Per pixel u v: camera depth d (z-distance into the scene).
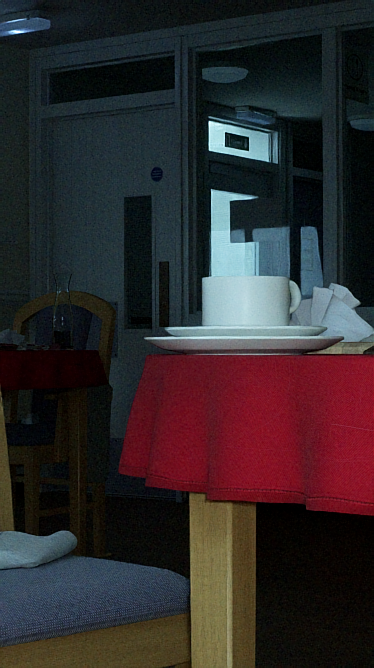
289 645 3.801
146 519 6.619
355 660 3.614
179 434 1.314
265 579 4.890
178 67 7.355
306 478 1.170
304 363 1.169
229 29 7.202
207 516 1.420
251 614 1.436
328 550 5.582
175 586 1.852
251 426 1.208
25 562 1.819
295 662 3.595
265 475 1.205
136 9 6.996
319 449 1.143
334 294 1.680
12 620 1.654
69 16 7.137
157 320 7.539
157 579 1.846
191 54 7.369
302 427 1.179
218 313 1.376
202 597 1.424
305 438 1.174
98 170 7.762
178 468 1.313
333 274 6.885
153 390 1.424
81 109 7.726
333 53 6.890
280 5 6.925
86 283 7.803
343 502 1.121
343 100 6.904
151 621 1.831
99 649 1.769
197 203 7.369
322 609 4.323
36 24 6.983
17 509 7.047
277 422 1.199
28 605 1.689
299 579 4.886
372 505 1.117
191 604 1.431
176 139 7.359
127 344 7.647
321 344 1.360
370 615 4.221
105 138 7.736
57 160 7.921
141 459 1.450
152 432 1.435
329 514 6.786
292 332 1.348
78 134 7.840
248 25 7.126
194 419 1.303
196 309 7.356
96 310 5.511
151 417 1.434
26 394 7.904
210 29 7.246
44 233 7.901
